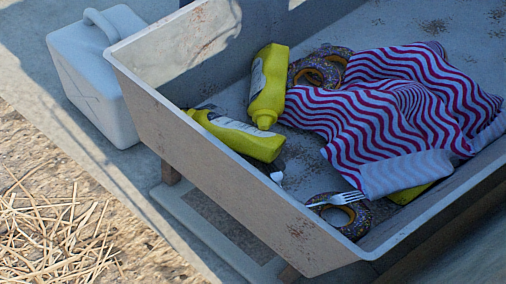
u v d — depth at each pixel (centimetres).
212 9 81.5
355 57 99.8
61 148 128.2
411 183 87.2
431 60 95.1
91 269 113.4
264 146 88.8
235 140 90.8
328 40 110.9
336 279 114.2
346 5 110.6
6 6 149.0
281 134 99.9
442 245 86.5
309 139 99.5
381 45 110.4
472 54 109.4
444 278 57.6
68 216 119.9
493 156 72.6
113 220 119.7
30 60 140.6
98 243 116.9
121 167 126.1
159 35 78.0
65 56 109.5
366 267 115.6
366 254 60.8
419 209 69.7
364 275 114.8
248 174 68.5
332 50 105.3
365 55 99.1
